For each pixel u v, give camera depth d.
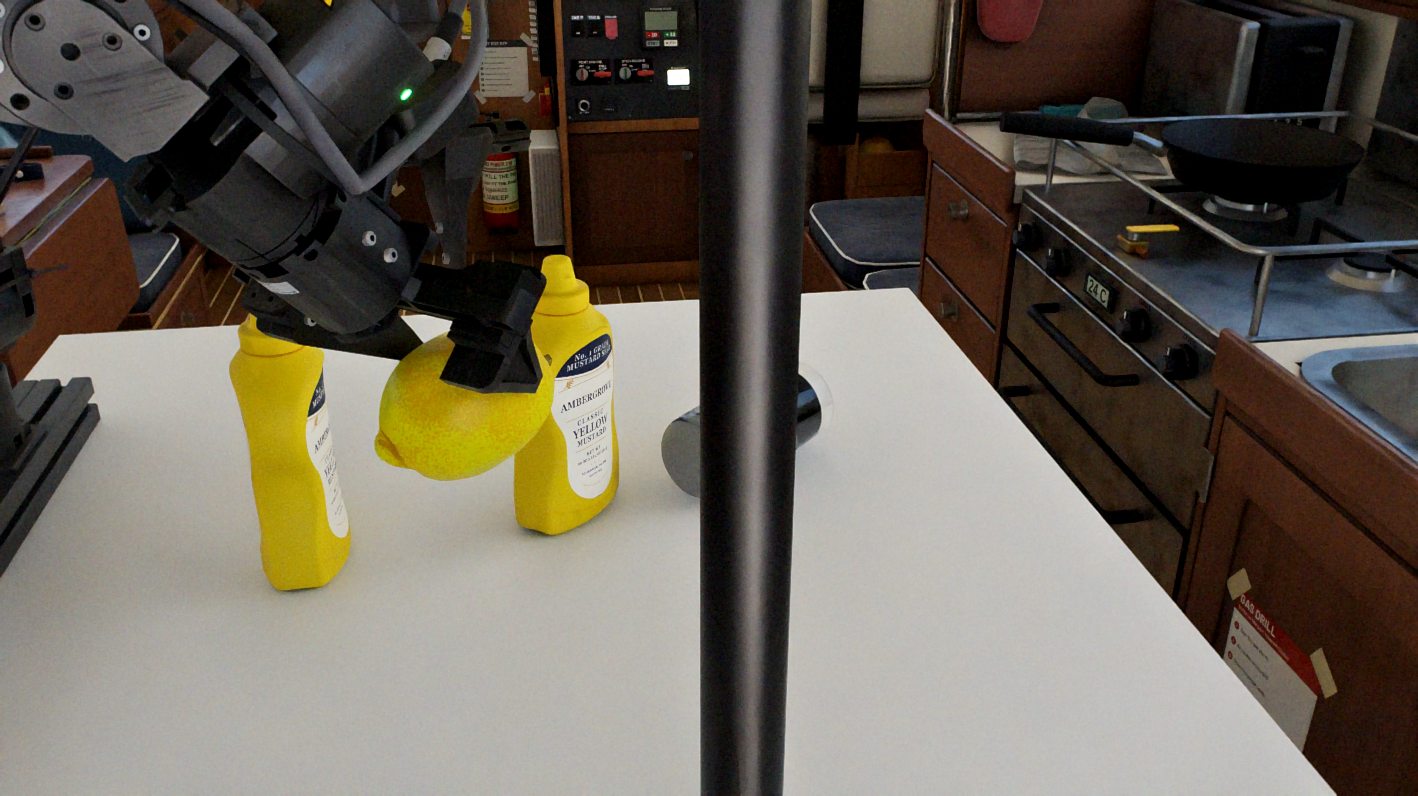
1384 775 0.911
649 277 3.744
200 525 0.887
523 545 0.863
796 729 0.693
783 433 0.224
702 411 0.226
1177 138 1.467
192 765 0.667
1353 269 1.212
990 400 1.070
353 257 0.517
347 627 0.778
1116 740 0.685
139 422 1.032
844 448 0.992
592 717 0.702
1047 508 0.908
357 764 0.668
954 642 0.765
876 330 1.210
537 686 0.727
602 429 0.881
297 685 0.727
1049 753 0.676
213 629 0.776
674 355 1.156
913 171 3.636
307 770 0.664
